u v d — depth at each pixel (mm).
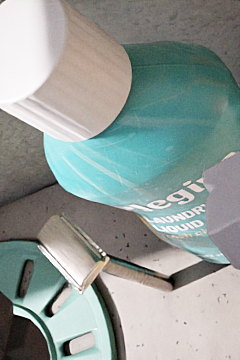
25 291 542
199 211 368
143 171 316
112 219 517
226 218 89
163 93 298
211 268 464
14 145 521
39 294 529
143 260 493
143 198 339
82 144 304
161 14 405
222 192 94
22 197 572
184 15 409
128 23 408
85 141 302
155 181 324
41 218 554
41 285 530
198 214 371
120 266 422
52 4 265
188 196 348
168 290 472
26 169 558
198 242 404
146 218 381
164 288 467
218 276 460
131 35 419
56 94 264
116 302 496
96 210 527
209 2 401
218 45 441
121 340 485
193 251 424
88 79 270
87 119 283
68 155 315
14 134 506
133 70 298
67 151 313
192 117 303
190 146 310
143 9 399
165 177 323
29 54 264
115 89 283
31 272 544
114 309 495
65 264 386
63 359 501
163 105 298
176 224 381
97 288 505
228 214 89
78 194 339
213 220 90
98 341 490
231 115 316
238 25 425
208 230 89
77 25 265
